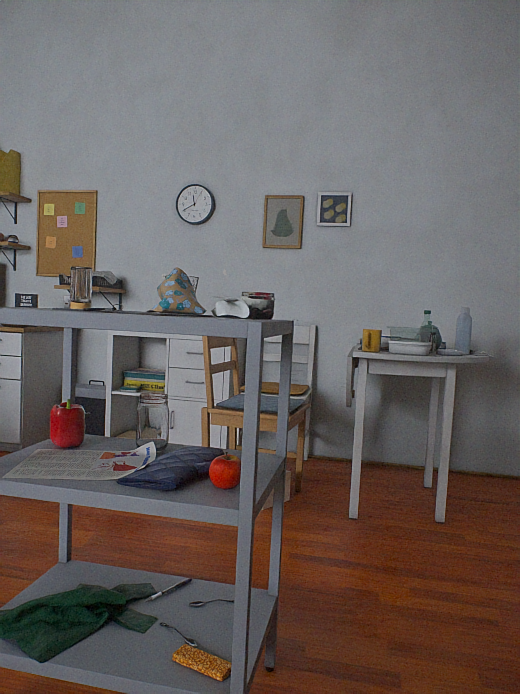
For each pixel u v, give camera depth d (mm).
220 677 995
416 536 2209
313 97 3219
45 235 3623
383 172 3164
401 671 1354
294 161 3265
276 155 3285
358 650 1431
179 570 1822
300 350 3327
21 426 3084
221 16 3302
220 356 3018
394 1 3094
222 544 2043
